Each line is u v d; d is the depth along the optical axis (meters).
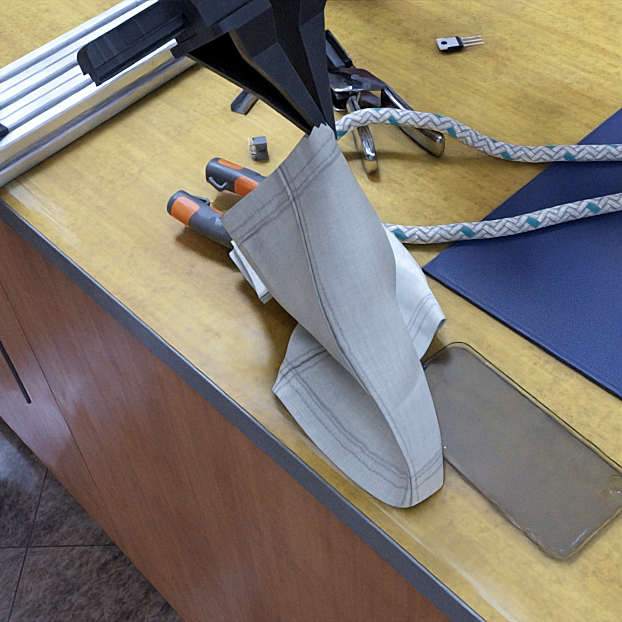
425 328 0.531
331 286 0.439
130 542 1.249
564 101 0.705
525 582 0.441
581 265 0.579
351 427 0.504
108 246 0.619
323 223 0.433
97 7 0.840
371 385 0.445
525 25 0.782
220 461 0.661
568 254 0.586
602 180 0.634
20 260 0.770
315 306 0.456
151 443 0.798
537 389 0.519
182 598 1.182
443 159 0.664
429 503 0.472
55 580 1.419
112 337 0.689
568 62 0.740
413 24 0.793
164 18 0.385
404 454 0.454
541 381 0.522
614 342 0.535
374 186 0.648
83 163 0.683
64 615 1.380
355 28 0.793
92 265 0.607
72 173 0.675
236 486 0.667
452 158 0.665
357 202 0.432
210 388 0.538
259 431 0.516
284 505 0.603
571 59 0.743
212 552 0.870
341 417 0.508
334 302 0.440
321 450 0.495
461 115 0.700
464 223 0.595
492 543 0.455
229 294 0.582
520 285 0.570
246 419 0.521
